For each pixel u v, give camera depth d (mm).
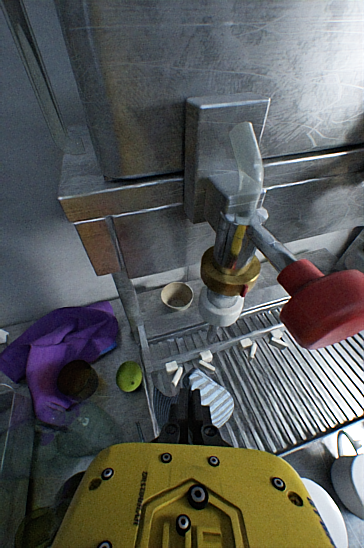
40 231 528
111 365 583
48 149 413
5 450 381
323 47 123
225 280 144
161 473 94
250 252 132
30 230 519
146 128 126
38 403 483
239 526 74
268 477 92
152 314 687
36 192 462
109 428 488
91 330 596
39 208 488
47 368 549
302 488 89
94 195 144
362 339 586
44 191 465
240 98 111
